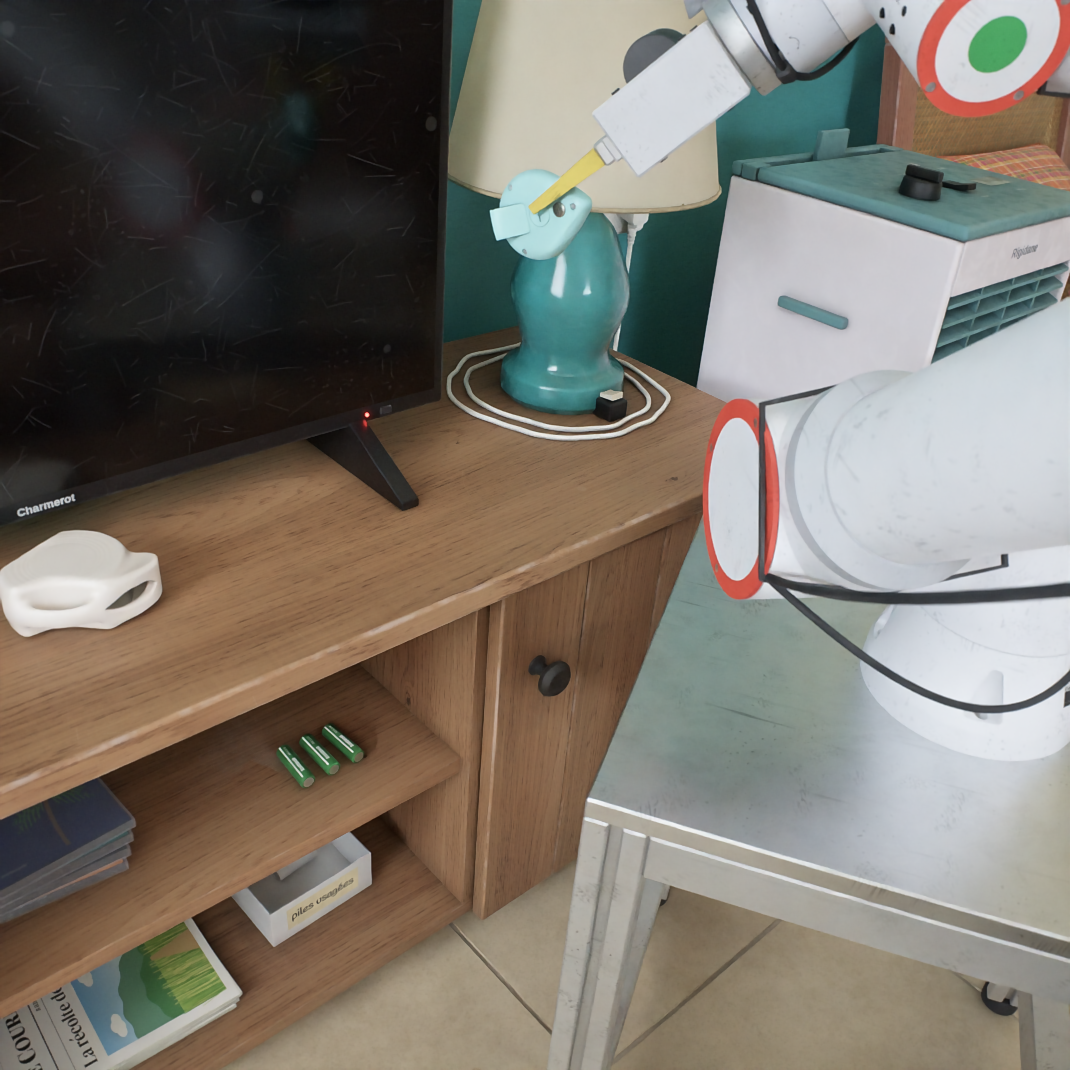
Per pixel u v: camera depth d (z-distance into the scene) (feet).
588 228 3.217
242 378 2.620
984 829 1.926
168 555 2.580
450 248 3.842
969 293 3.479
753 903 1.930
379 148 2.581
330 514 2.805
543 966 3.577
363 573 2.577
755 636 2.403
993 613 1.993
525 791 3.241
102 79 2.067
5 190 2.040
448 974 3.521
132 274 2.301
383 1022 3.347
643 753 2.042
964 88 1.649
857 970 3.645
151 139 2.192
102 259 2.239
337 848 3.578
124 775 2.933
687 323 5.026
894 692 2.174
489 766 3.061
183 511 2.763
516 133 2.834
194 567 2.544
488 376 3.690
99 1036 2.870
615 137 2.021
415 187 2.708
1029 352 1.141
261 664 2.249
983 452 1.221
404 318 2.884
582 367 3.426
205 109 2.240
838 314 3.649
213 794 2.900
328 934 3.292
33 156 2.046
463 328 4.067
